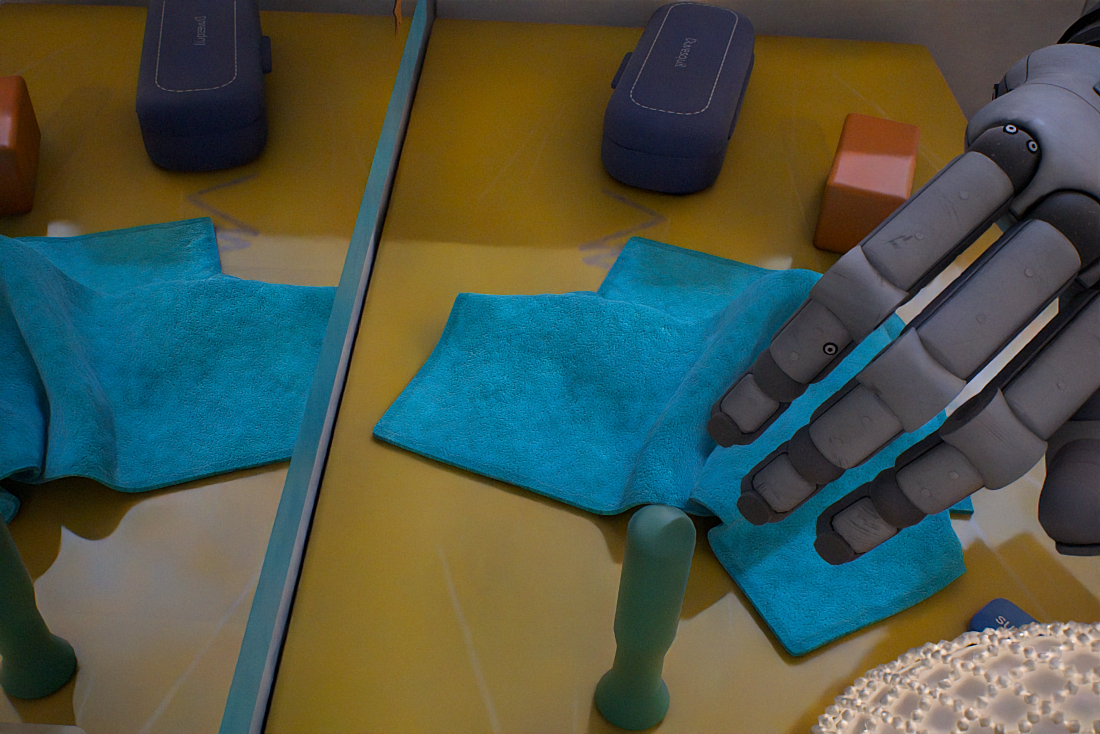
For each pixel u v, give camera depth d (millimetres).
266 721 354
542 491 413
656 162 559
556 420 440
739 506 281
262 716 348
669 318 467
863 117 566
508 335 462
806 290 433
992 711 211
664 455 402
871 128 558
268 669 354
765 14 741
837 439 256
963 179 254
